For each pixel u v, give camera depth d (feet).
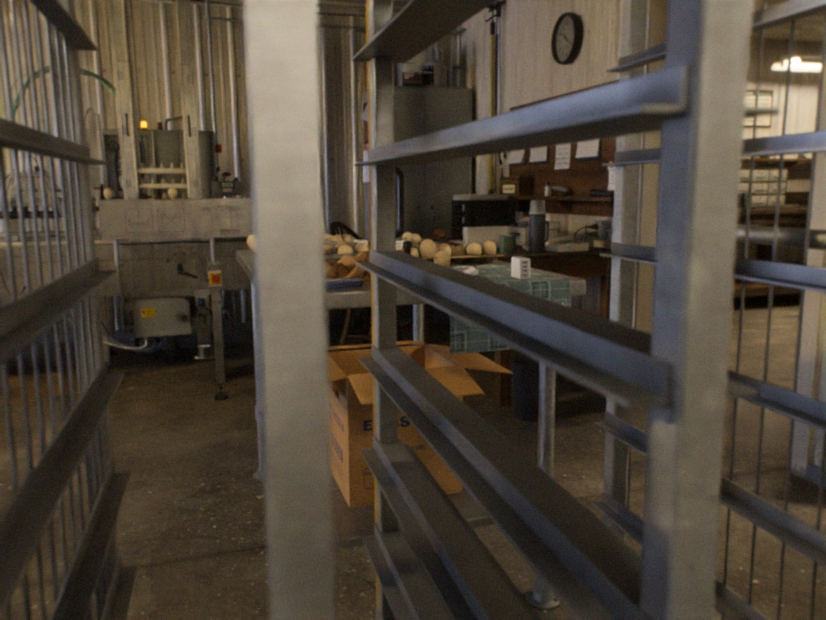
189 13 11.947
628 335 1.210
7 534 1.478
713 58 0.937
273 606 0.895
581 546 1.323
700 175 0.959
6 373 1.562
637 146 3.196
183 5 11.902
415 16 2.123
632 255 3.149
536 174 14.792
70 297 2.053
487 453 1.788
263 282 0.830
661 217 1.026
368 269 2.735
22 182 13.025
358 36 18.050
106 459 2.792
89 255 2.662
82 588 2.044
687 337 0.994
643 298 11.766
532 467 1.696
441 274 2.097
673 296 1.008
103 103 16.519
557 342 1.343
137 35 16.554
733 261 0.995
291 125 0.811
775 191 21.625
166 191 14.562
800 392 8.680
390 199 2.883
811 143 2.186
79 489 2.272
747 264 2.471
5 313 1.535
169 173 13.227
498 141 1.501
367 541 3.130
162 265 12.333
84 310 2.687
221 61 17.164
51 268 2.031
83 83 16.373
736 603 2.620
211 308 12.402
